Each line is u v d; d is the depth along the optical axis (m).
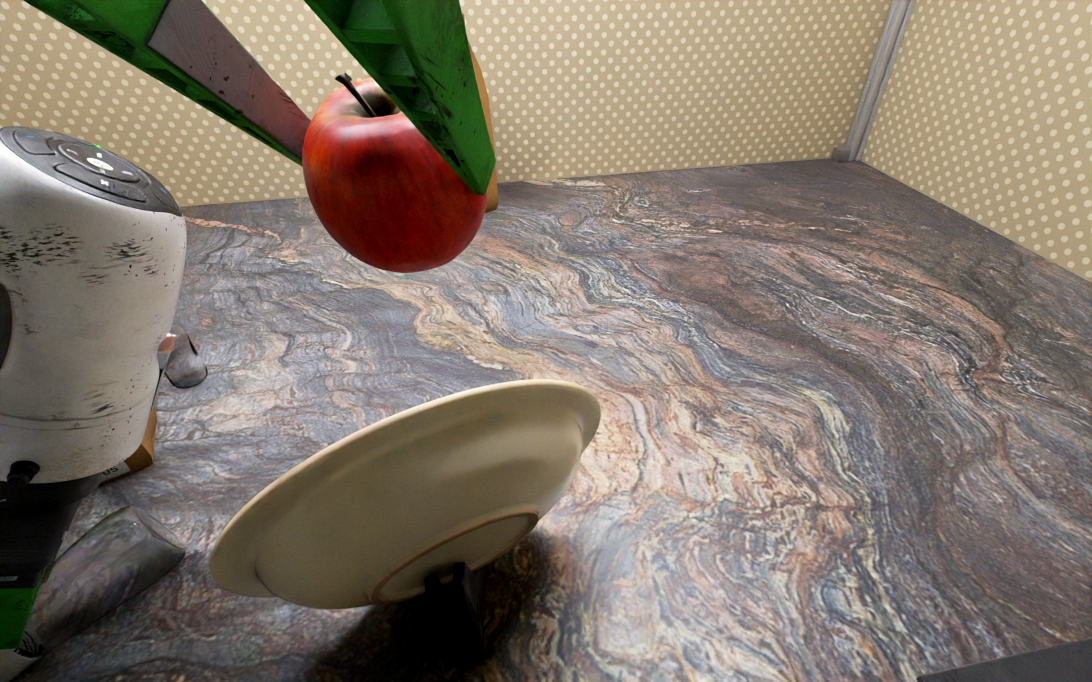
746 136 1.152
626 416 0.567
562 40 0.975
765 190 1.069
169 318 0.294
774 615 0.399
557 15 0.948
